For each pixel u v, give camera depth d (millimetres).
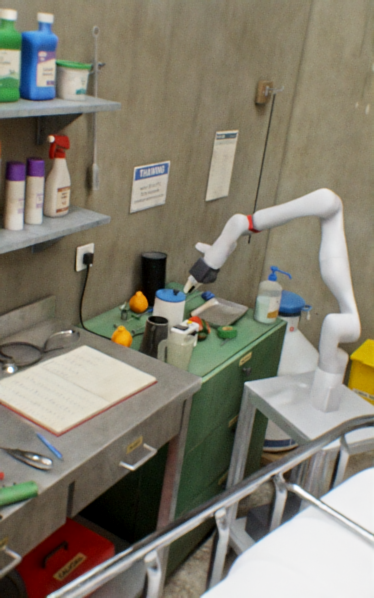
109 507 2591
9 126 2013
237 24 2942
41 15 1848
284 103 3579
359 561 1131
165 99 2648
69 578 2124
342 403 2456
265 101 3328
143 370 2158
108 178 2488
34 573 2125
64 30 2090
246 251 3727
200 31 2717
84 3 2129
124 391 2001
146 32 2430
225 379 2472
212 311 2853
